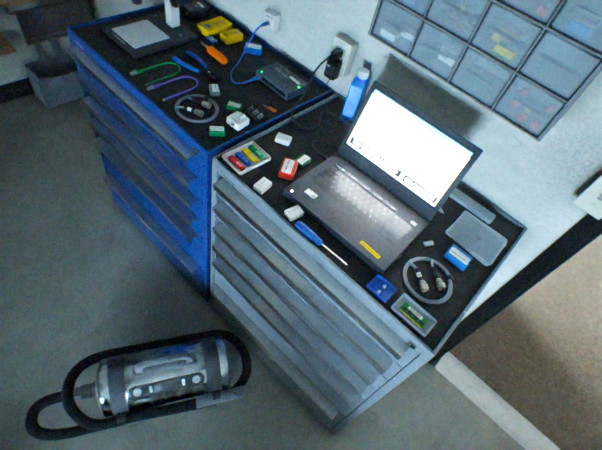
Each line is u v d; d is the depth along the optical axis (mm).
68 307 1723
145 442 1480
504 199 1198
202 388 1436
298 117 1320
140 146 1440
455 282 1035
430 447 1649
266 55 1508
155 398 1385
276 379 1702
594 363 2031
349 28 1266
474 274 1062
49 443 1425
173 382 1393
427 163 1065
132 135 1461
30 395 1503
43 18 2097
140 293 1819
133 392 1352
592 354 2061
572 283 2327
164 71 1339
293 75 1407
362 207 1098
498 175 1173
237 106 1272
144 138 1325
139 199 1777
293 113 1340
